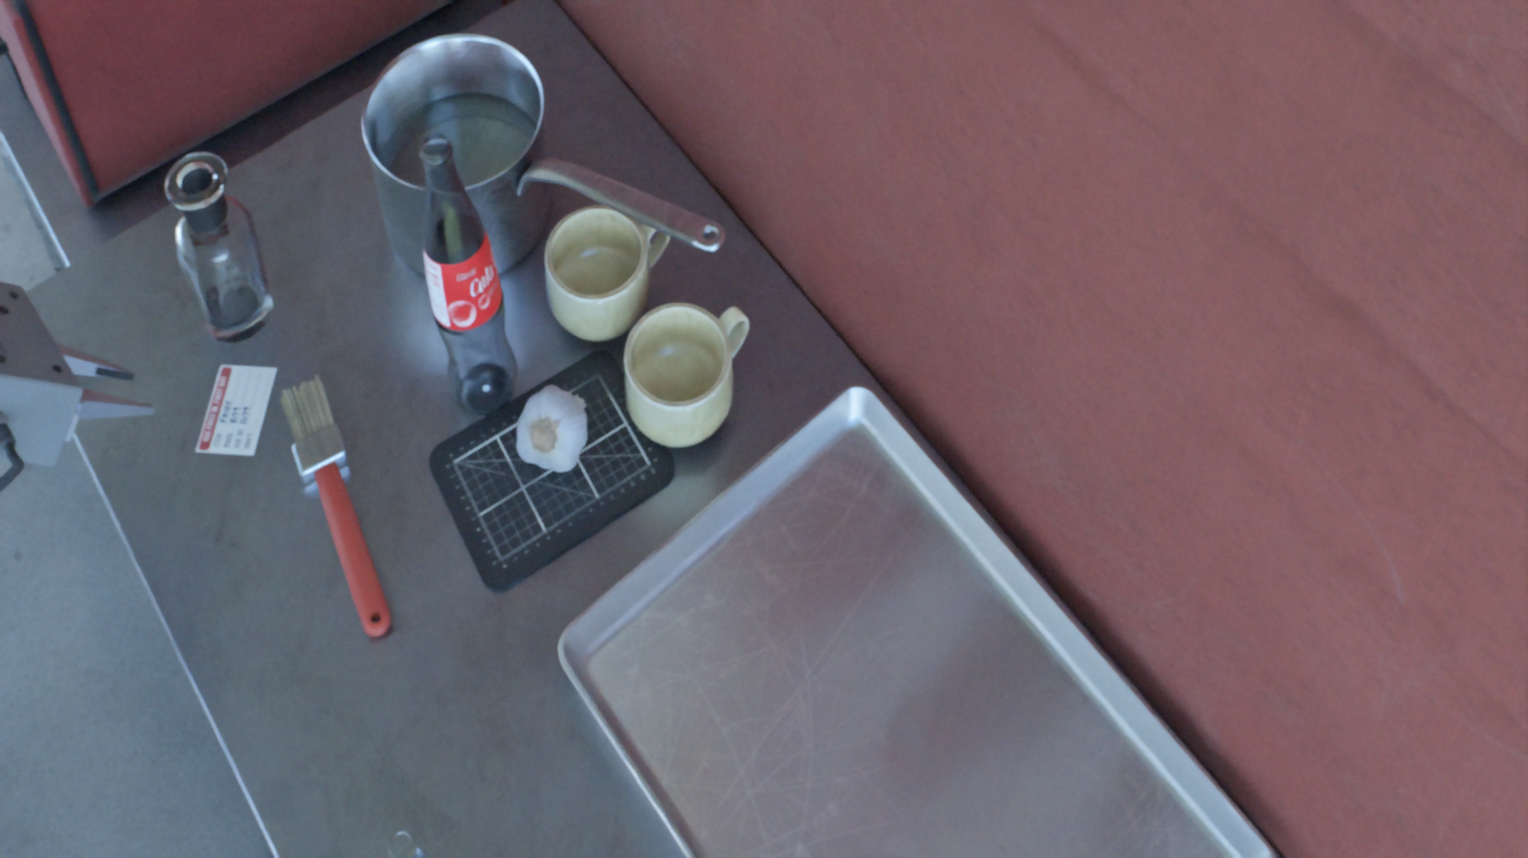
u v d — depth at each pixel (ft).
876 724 3.416
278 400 3.881
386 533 3.668
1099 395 3.206
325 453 3.736
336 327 4.018
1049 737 3.409
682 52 4.242
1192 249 2.785
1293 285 2.617
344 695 3.428
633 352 3.804
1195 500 3.071
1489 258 2.243
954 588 3.617
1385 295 2.422
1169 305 2.887
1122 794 3.338
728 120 4.163
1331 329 2.581
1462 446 2.443
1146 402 3.090
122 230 4.553
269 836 3.242
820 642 3.528
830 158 3.744
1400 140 2.299
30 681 6.696
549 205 4.224
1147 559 3.320
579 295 3.842
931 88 3.258
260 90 4.760
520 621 3.544
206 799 6.414
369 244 4.184
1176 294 2.861
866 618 3.566
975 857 3.250
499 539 3.654
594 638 3.497
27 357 3.217
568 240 4.038
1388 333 2.443
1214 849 3.273
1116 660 3.605
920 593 3.607
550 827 3.268
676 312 3.841
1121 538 3.370
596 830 3.267
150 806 6.391
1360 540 2.695
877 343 3.929
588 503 3.717
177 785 6.445
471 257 3.538
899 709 3.438
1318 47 2.362
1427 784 2.815
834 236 3.920
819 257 4.018
